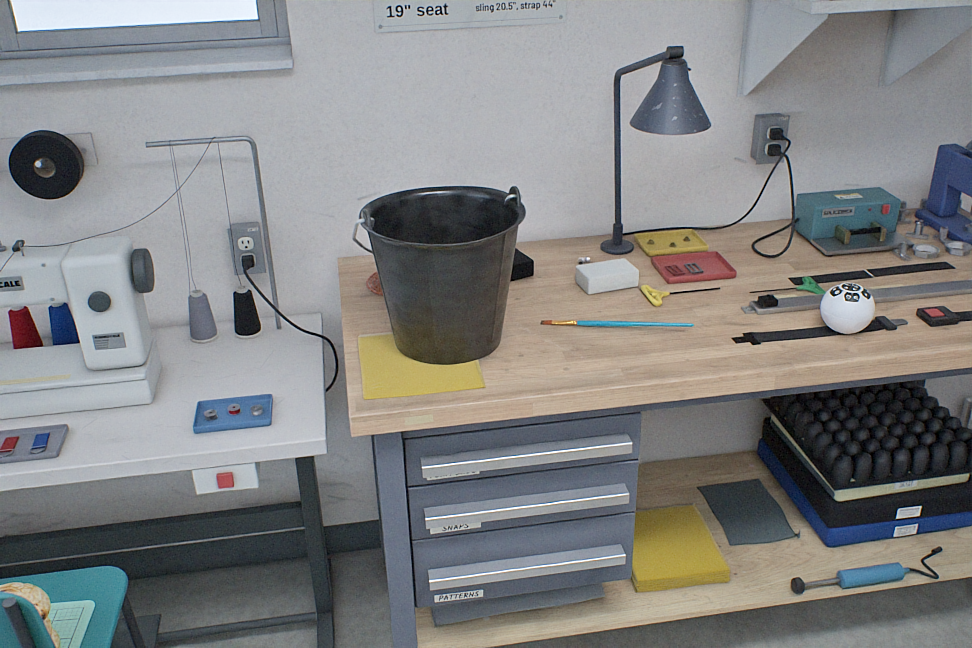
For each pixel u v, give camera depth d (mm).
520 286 2102
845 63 2269
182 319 2282
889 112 2347
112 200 2124
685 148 2299
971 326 1895
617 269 2074
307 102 2098
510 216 1827
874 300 1989
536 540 1925
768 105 2285
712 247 2271
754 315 1957
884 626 2397
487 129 2195
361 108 2124
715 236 2330
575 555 1940
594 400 1725
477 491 1844
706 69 2218
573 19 2113
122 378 1921
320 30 2034
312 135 2133
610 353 1830
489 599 2148
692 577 2199
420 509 1840
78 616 1859
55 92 2001
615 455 1860
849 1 1766
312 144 2142
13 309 2115
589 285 2044
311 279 2291
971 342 1838
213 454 1816
